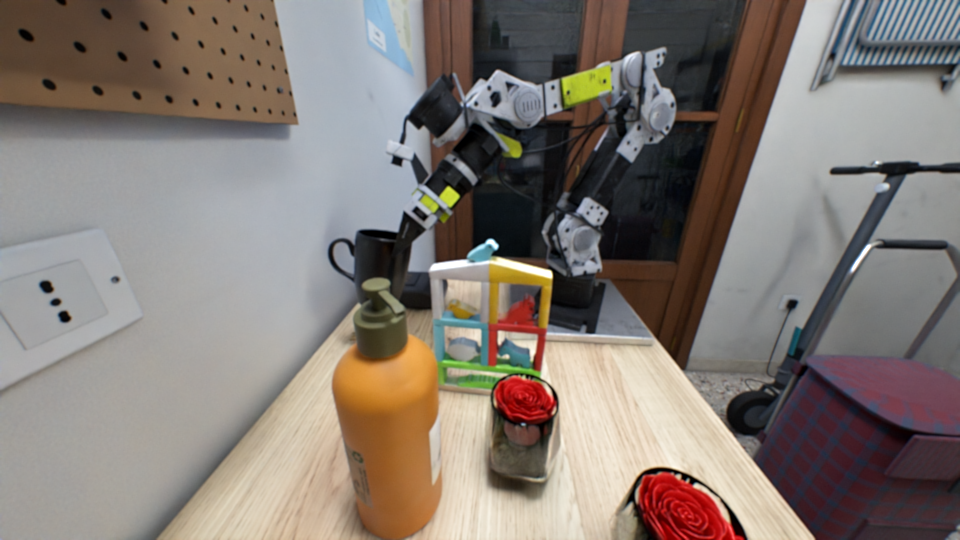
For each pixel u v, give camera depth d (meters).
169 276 0.291
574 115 1.314
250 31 0.351
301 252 0.488
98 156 0.238
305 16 0.483
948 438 0.635
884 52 1.142
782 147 1.312
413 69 1.094
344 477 0.321
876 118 1.256
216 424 0.346
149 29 0.251
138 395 0.269
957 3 1.079
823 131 1.283
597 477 0.323
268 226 0.416
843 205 1.389
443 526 0.282
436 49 1.230
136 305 0.258
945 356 1.652
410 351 0.233
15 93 0.183
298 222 0.479
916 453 0.651
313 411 0.398
